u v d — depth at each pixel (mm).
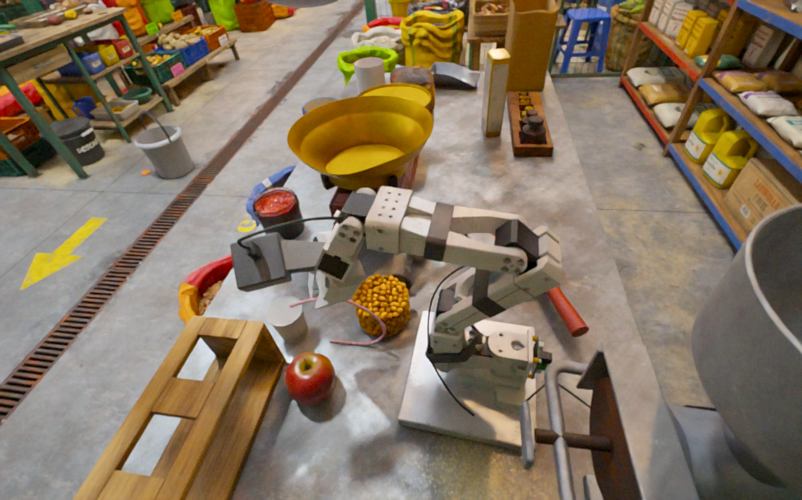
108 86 3938
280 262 316
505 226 310
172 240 2054
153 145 2301
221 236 2048
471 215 317
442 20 2202
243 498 405
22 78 2205
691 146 2063
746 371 151
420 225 304
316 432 449
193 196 2349
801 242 194
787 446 142
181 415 380
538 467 406
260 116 3137
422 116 627
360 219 312
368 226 298
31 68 2248
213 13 5073
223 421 454
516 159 840
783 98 1722
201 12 6240
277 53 4329
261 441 446
